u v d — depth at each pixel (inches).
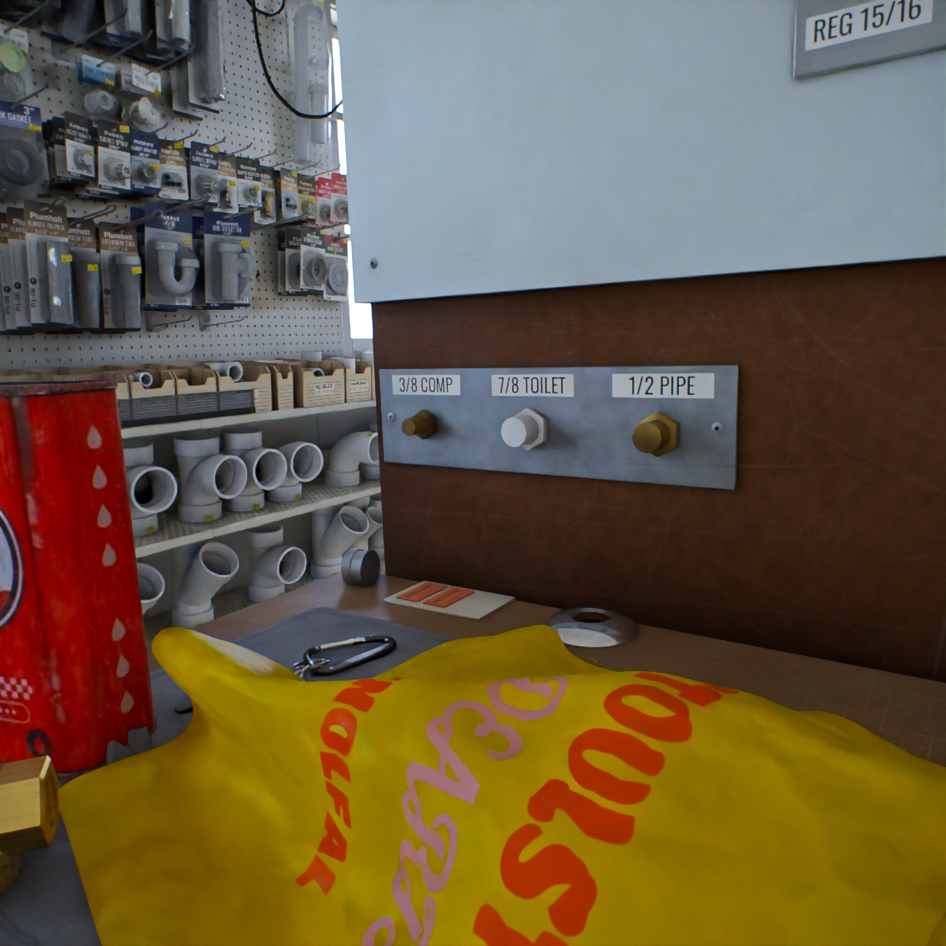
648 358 19.99
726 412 18.88
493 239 21.17
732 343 18.69
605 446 20.93
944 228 15.20
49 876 11.12
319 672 17.54
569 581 22.53
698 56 17.30
